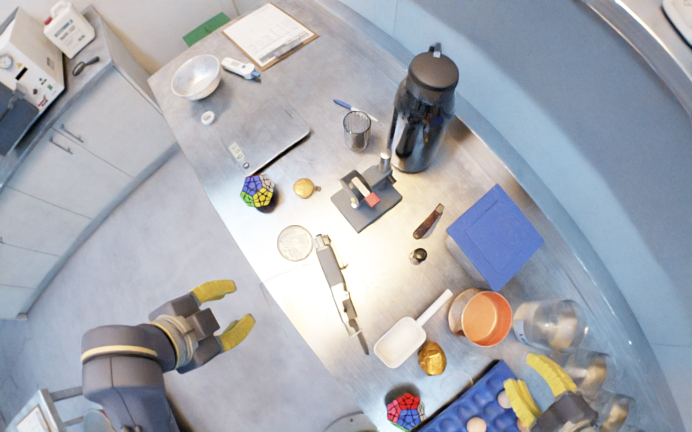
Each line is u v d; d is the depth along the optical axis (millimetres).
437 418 568
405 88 483
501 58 505
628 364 552
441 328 639
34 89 763
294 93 804
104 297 1593
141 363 218
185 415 1407
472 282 660
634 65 274
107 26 1133
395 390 610
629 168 388
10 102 673
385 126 764
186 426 1389
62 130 994
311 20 882
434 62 432
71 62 968
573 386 350
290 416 1404
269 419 1401
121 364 201
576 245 588
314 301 667
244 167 731
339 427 1341
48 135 943
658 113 281
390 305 657
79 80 919
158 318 311
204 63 812
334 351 638
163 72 868
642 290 483
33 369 1457
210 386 1452
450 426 568
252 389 1446
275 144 745
